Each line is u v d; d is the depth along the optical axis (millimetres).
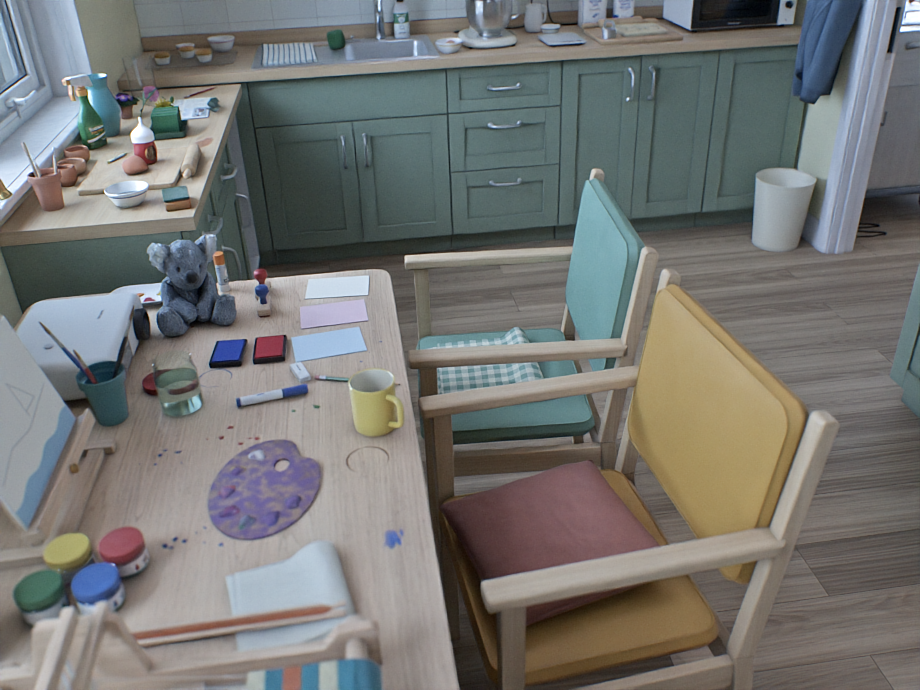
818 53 3365
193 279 1800
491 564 1487
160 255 1793
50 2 2884
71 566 1184
